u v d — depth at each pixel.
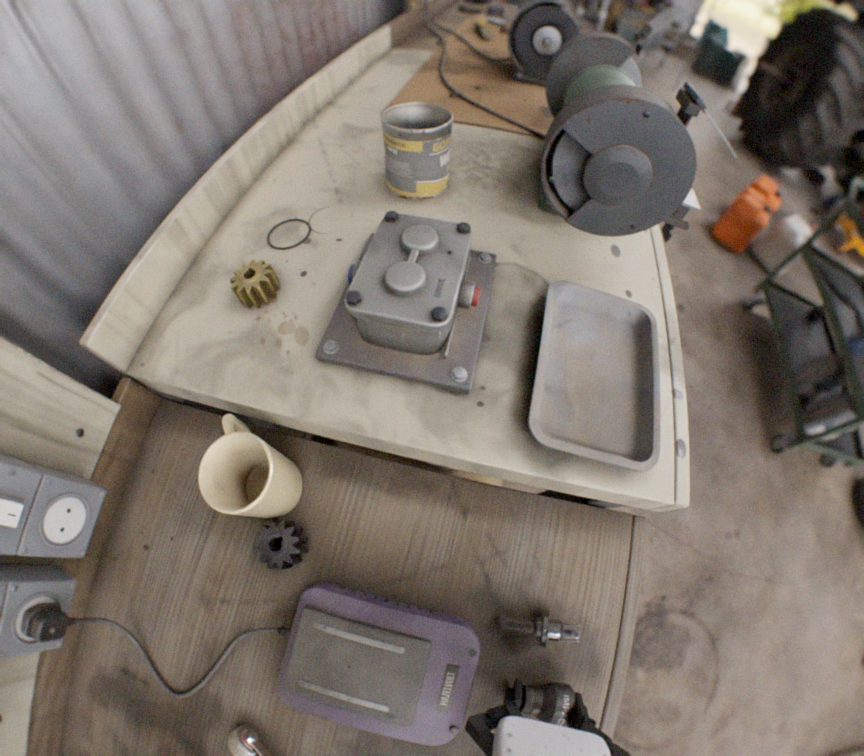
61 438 0.271
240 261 0.419
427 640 0.289
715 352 1.569
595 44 0.354
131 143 0.340
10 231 0.231
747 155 2.615
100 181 0.322
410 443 0.332
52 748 0.228
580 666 0.322
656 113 0.240
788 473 1.324
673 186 0.300
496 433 0.337
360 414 0.342
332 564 0.362
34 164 0.227
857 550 1.155
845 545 1.171
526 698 0.282
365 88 0.636
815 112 1.663
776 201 1.709
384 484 0.396
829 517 1.232
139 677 0.297
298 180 0.487
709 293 1.728
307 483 0.394
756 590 1.129
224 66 0.434
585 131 0.281
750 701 0.948
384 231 0.342
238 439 0.325
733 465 1.342
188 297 0.398
